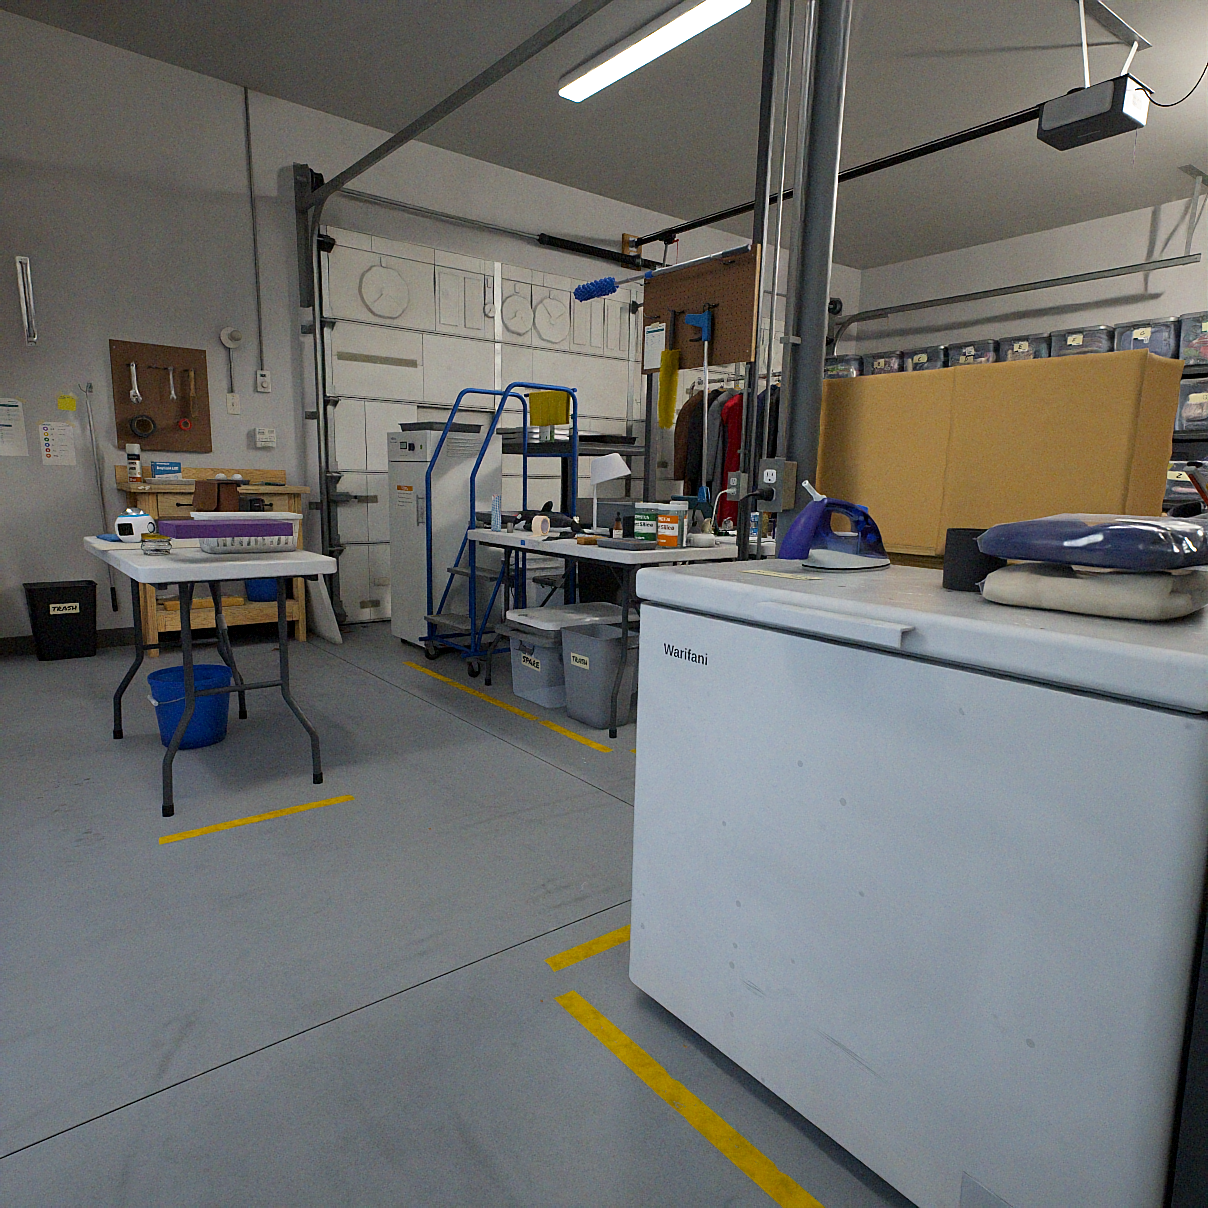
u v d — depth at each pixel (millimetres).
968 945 1041
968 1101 1061
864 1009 1173
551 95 4559
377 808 2483
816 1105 1258
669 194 6074
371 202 5108
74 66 4147
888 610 1086
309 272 4878
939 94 4477
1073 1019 950
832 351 7942
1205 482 3225
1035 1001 982
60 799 2515
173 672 3107
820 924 1221
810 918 1235
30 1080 1391
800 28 3851
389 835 2302
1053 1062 972
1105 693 910
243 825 2351
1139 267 5929
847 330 8156
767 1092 1385
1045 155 5288
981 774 1007
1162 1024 885
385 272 5150
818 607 1169
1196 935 872
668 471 6883
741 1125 1315
